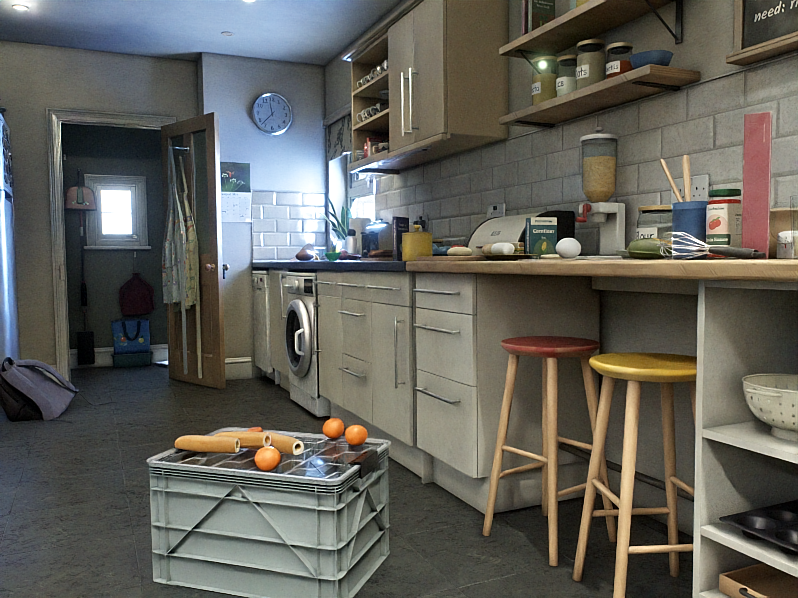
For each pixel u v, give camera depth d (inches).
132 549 86.08
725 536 57.50
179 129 199.39
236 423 152.54
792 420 53.62
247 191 208.34
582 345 82.58
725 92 81.25
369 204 335.34
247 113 207.19
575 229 107.38
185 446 80.32
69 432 145.81
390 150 138.96
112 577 78.47
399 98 134.13
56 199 196.30
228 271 207.36
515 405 96.32
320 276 150.57
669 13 88.94
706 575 60.32
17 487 110.34
